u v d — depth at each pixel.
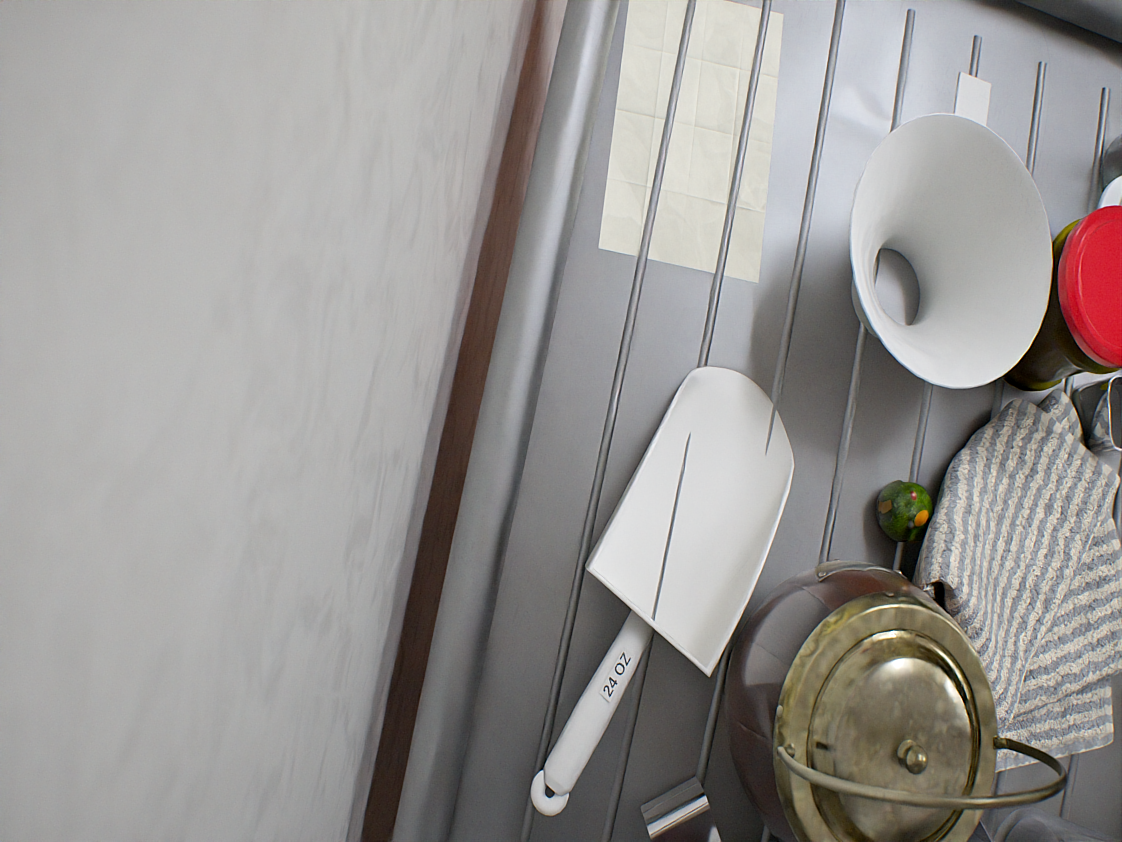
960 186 0.541
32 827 0.171
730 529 0.603
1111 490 0.573
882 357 0.613
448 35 0.419
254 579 0.294
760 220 0.620
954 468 0.576
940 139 0.522
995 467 0.576
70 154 0.143
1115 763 0.592
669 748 0.597
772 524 0.568
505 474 0.577
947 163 0.534
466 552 0.573
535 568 0.606
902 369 0.612
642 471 0.549
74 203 0.148
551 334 0.616
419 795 0.562
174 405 0.206
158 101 0.169
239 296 0.234
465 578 0.571
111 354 0.171
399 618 0.656
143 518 0.201
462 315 0.669
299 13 0.232
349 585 0.454
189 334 0.207
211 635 0.262
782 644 0.476
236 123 0.208
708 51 0.628
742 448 0.607
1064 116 0.623
